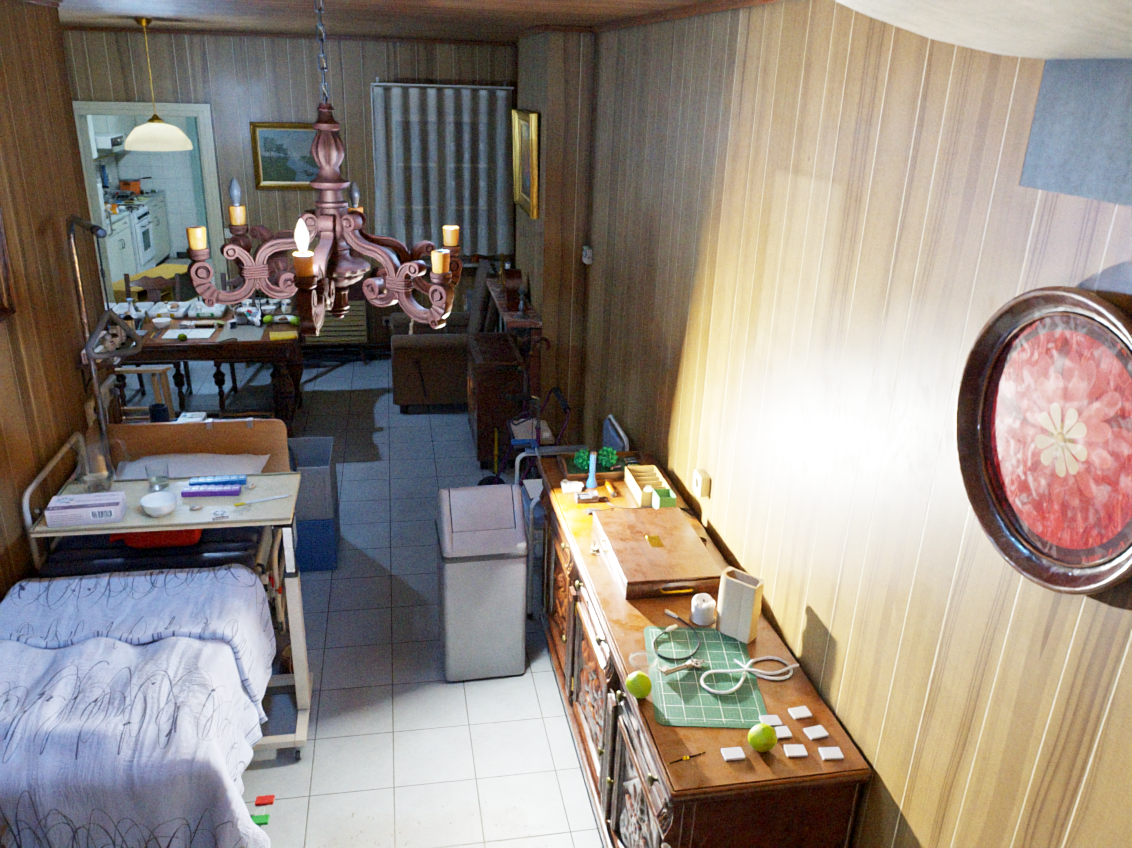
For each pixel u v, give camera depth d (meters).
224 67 7.259
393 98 7.367
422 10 3.987
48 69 3.844
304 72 7.378
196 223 11.955
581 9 3.616
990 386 1.688
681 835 2.189
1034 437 1.579
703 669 2.537
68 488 3.213
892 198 2.027
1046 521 1.564
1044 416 1.549
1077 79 0.604
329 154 2.319
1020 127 1.605
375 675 3.895
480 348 5.972
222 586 3.130
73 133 4.126
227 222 7.705
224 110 7.376
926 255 1.906
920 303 1.935
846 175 2.227
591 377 5.234
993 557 1.726
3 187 3.353
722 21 3.000
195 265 2.251
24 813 2.311
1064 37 0.510
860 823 2.280
